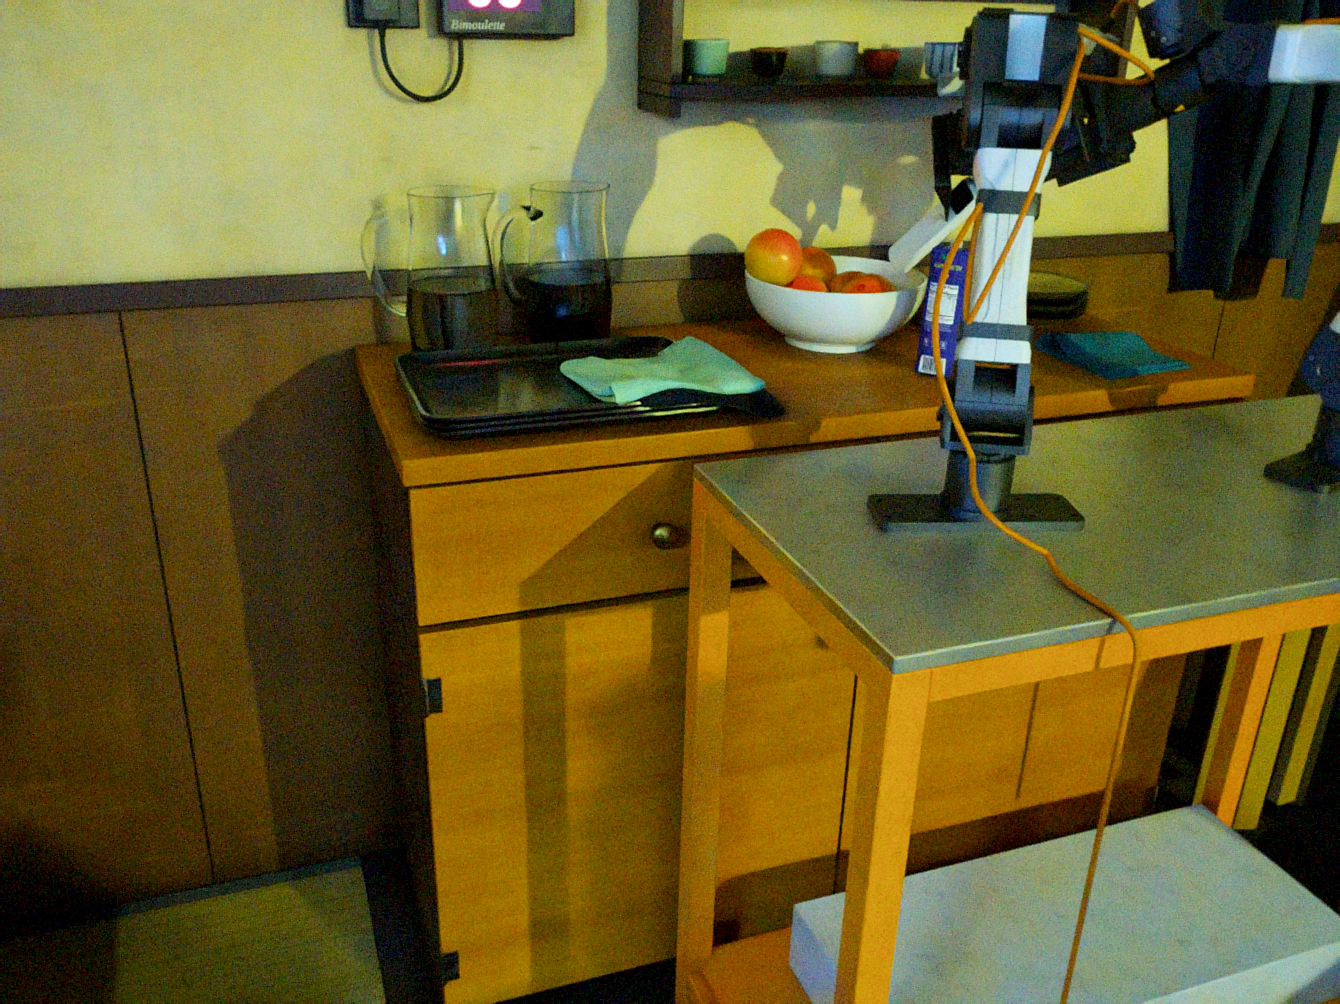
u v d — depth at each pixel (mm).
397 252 1551
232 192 1455
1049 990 1347
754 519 1127
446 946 1457
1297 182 1851
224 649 1684
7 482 1497
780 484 1211
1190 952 1407
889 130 1724
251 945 1711
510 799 1403
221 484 1591
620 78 1562
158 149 1409
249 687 1720
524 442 1248
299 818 1835
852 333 1544
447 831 1390
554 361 1470
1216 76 1248
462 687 1320
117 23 1345
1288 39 1195
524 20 1457
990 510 1109
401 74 1468
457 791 1373
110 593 1597
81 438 1507
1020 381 1082
